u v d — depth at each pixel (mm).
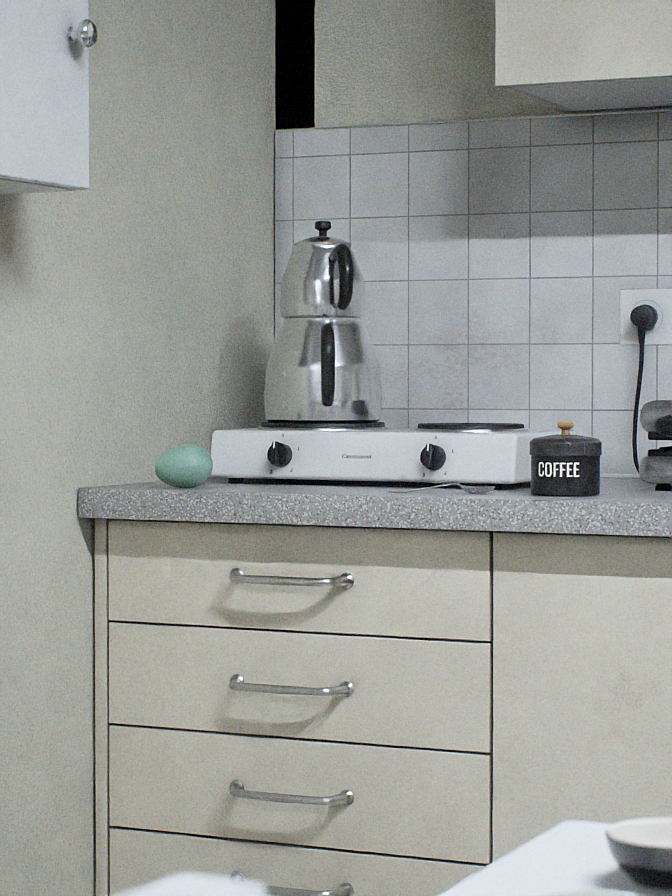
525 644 2670
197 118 3192
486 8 3275
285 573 2807
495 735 2691
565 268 3225
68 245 2868
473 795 2706
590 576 2632
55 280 2839
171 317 3128
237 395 3323
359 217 3364
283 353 3047
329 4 3385
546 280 3238
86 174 2619
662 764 2601
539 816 2669
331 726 2786
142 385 3054
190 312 3181
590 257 3208
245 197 3339
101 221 2944
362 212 3362
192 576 2865
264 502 2772
